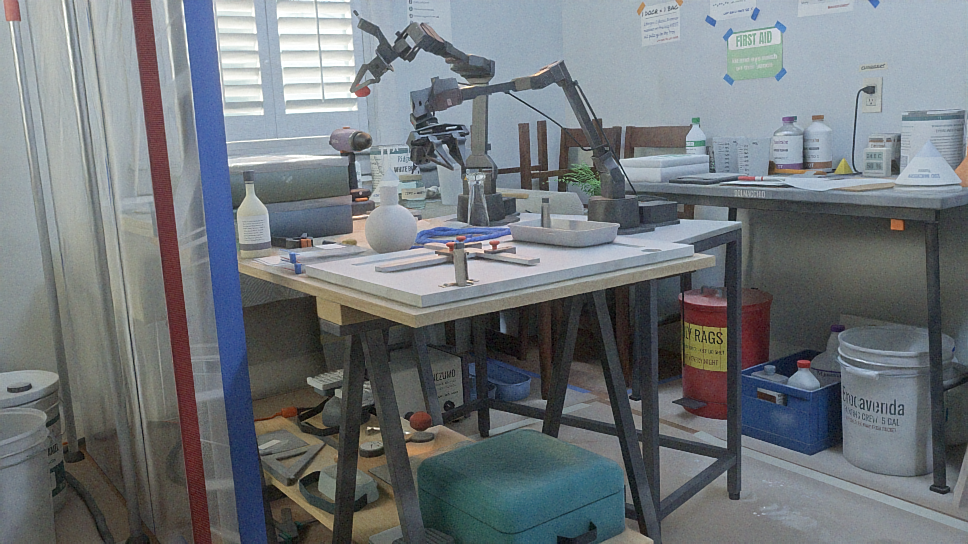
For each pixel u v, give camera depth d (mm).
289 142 3479
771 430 2774
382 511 1804
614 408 1686
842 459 2637
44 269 2825
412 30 2168
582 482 1587
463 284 1288
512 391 3308
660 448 2793
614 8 3889
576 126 4200
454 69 2434
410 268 1470
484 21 3928
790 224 3315
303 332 3603
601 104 4042
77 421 3128
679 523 2289
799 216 3278
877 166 2761
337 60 3588
